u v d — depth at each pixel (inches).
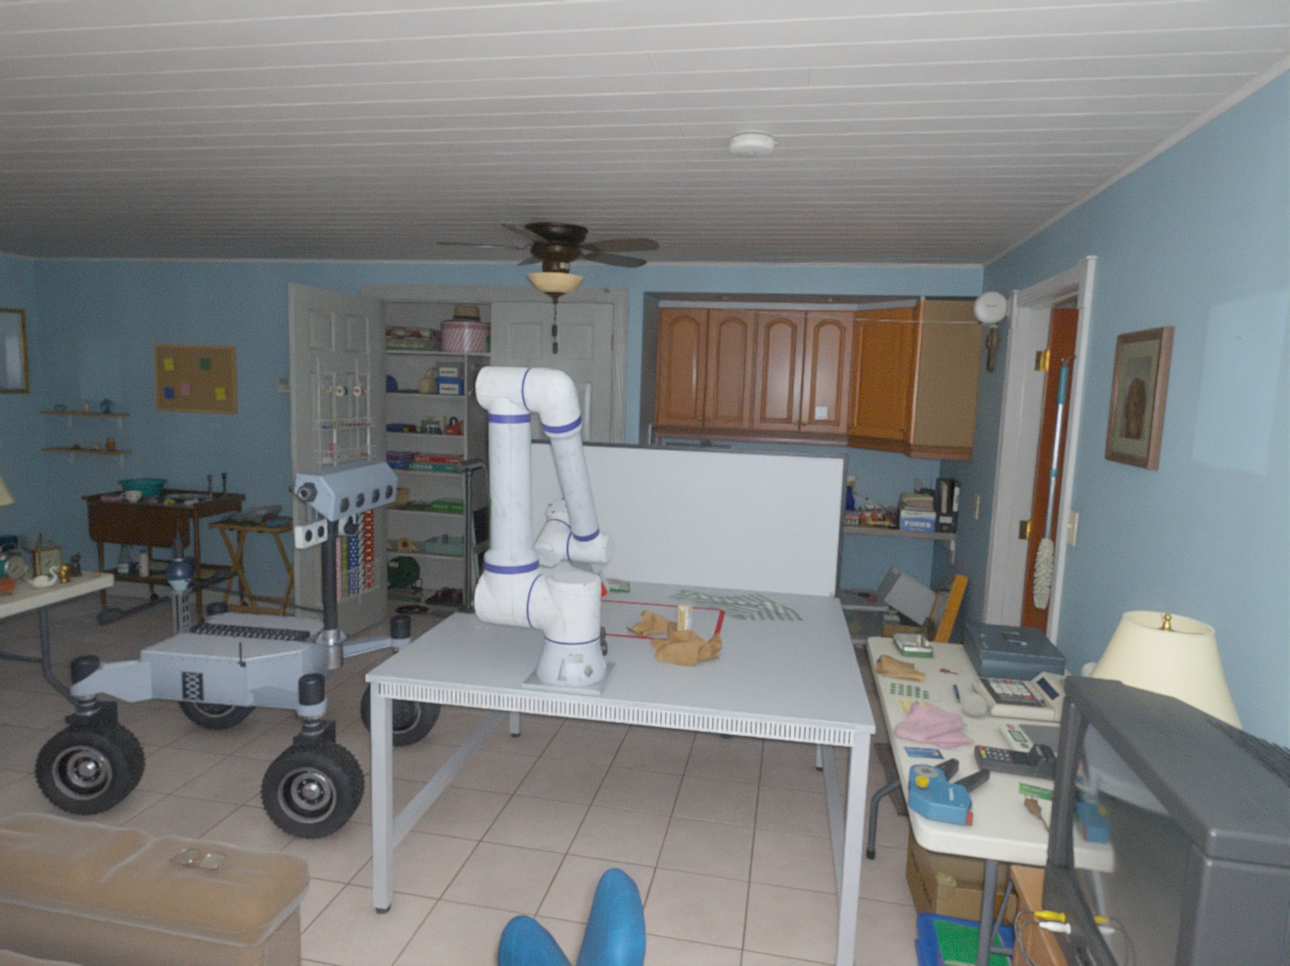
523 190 111.38
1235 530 64.12
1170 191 79.26
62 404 206.33
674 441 208.84
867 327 181.60
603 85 70.76
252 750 127.26
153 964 57.32
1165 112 72.34
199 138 91.71
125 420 203.29
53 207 135.94
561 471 87.23
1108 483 90.58
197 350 196.46
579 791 118.23
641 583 129.32
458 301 184.12
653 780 122.32
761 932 89.10
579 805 114.34
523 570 85.18
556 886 95.88
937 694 86.68
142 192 121.63
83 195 125.33
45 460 209.21
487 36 61.42
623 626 106.23
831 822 96.74
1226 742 42.31
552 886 95.85
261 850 60.93
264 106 79.66
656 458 127.45
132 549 207.53
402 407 222.35
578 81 70.03
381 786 87.79
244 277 192.16
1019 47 59.97
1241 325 64.93
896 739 75.30
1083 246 103.36
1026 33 57.63
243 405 196.33
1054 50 60.27
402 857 100.52
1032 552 135.43
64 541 211.31
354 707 144.99
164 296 196.92
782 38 59.91
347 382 176.51
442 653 93.40
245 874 57.97
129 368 201.25
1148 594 78.91
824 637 104.64
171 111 82.29
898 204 111.58
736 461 125.40
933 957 75.01
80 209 136.85
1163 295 79.46
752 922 90.71
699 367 192.45
